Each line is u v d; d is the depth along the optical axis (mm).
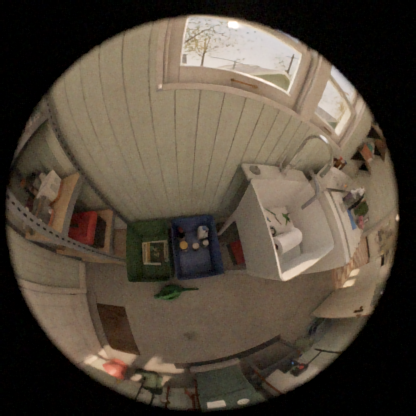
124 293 924
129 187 640
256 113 351
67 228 303
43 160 190
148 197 768
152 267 1093
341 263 380
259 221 520
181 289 965
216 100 306
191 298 1007
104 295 855
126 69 125
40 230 139
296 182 626
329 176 486
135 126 340
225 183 768
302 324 814
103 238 653
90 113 205
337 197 537
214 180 726
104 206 742
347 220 459
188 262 1160
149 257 1120
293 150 527
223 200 964
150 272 1068
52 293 279
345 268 1184
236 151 539
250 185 562
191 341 780
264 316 937
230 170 662
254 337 809
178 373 498
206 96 289
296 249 748
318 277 1140
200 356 681
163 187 708
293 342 677
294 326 822
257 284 1111
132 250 937
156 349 670
